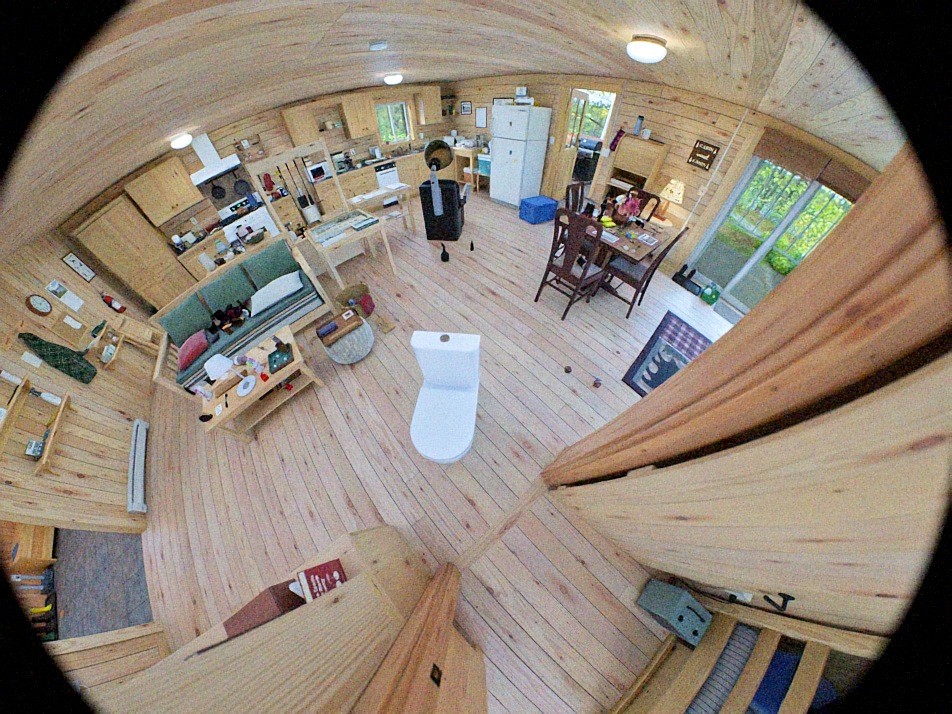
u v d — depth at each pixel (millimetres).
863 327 104
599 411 1704
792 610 379
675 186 1958
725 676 432
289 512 1357
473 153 3748
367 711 211
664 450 501
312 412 1786
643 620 922
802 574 250
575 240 1652
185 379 1546
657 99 1611
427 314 2335
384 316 2293
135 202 1537
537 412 1729
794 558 260
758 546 340
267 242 1978
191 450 1574
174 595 905
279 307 1910
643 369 1879
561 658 872
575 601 1046
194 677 122
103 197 1211
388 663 363
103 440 1109
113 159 706
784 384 211
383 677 307
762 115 972
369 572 740
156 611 798
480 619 1032
